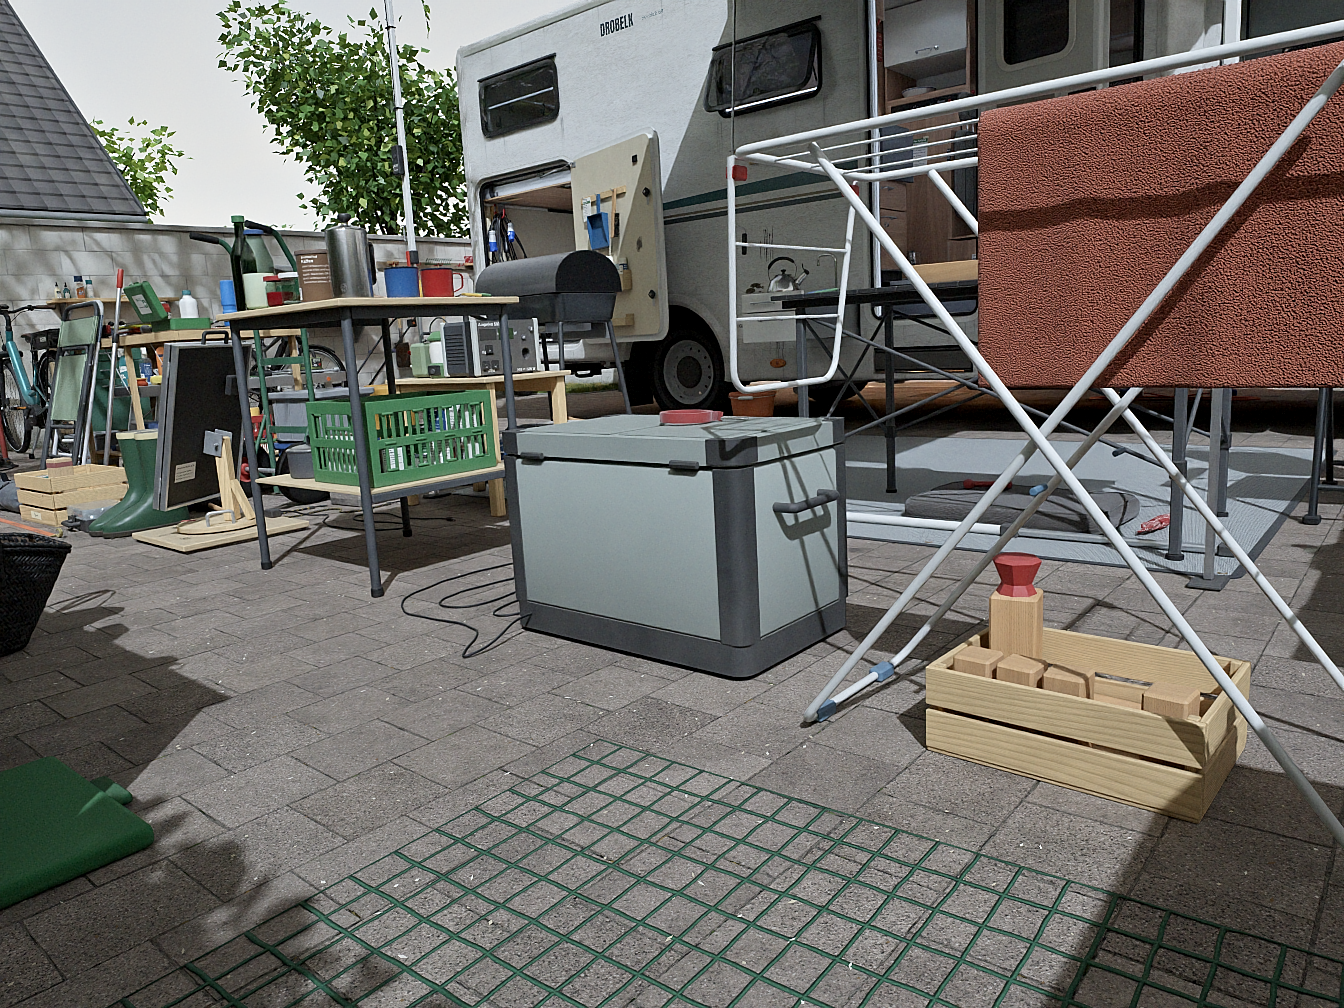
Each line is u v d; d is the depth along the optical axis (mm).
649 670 1730
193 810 1284
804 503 1646
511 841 1160
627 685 1661
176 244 8327
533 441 1877
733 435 1618
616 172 5888
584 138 6328
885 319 3270
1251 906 948
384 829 1206
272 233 3743
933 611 1983
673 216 5949
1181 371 1052
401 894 1059
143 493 3520
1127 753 1267
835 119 5112
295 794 1316
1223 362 1018
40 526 3719
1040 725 1217
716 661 1659
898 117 1122
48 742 1546
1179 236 1031
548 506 1885
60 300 7509
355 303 2216
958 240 6216
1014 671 1258
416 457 2603
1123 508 2645
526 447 1895
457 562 2686
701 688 1627
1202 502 1325
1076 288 1104
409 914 1020
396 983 909
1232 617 1831
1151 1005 821
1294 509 2746
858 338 2709
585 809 1229
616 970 911
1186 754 1099
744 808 1209
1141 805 1147
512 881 1073
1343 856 1023
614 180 5921
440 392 2765
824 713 1457
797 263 5423
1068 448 4230
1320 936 896
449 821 1214
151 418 7795
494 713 1568
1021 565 1356
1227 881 993
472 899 1042
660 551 1704
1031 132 1110
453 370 3382
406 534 3089
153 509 3428
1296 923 917
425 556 2786
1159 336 1065
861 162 5052
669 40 5737
